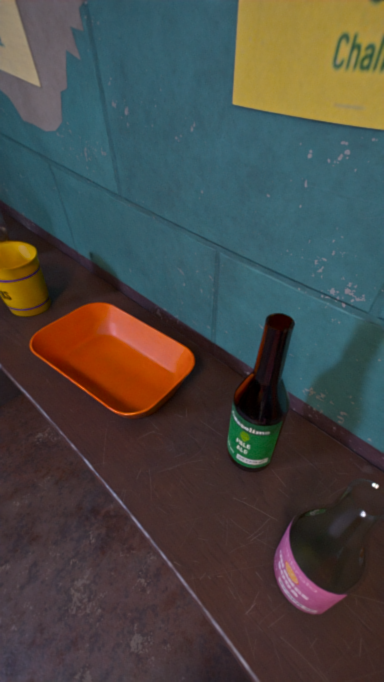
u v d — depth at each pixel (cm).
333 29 25.4
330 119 27.8
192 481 42.6
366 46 24.6
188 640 113.4
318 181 30.9
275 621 33.9
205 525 39.2
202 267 47.8
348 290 34.1
